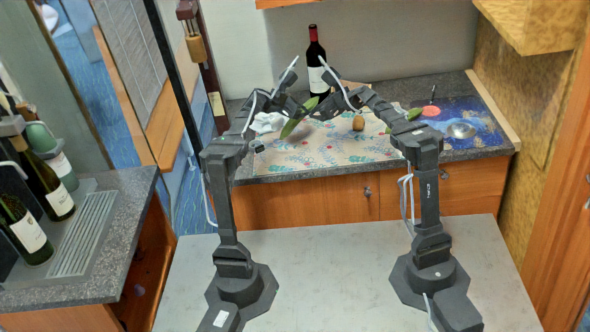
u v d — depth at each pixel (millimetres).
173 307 1329
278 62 1813
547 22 1059
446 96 1715
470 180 1556
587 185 1186
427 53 1804
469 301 1160
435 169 1078
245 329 1243
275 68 1829
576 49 1102
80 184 1538
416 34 1754
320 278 1339
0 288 1269
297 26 1723
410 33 1751
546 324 1536
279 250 1442
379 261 1359
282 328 1230
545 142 1296
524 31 1081
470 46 1790
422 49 1793
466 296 1172
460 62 1831
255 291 1274
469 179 1553
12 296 1241
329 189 1567
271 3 1429
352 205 1616
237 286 1254
